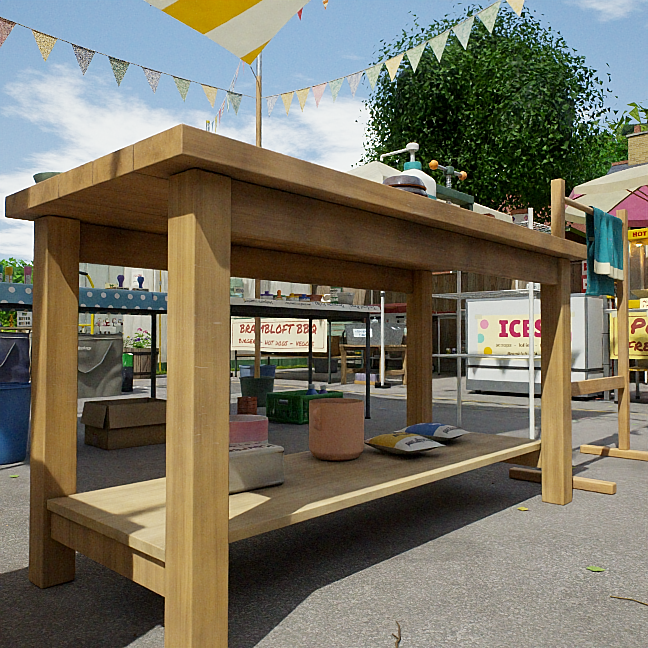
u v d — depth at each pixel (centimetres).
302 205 107.6
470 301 569.0
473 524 167.0
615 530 162.1
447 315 848.2
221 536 92.5
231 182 96.2
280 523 111.4
